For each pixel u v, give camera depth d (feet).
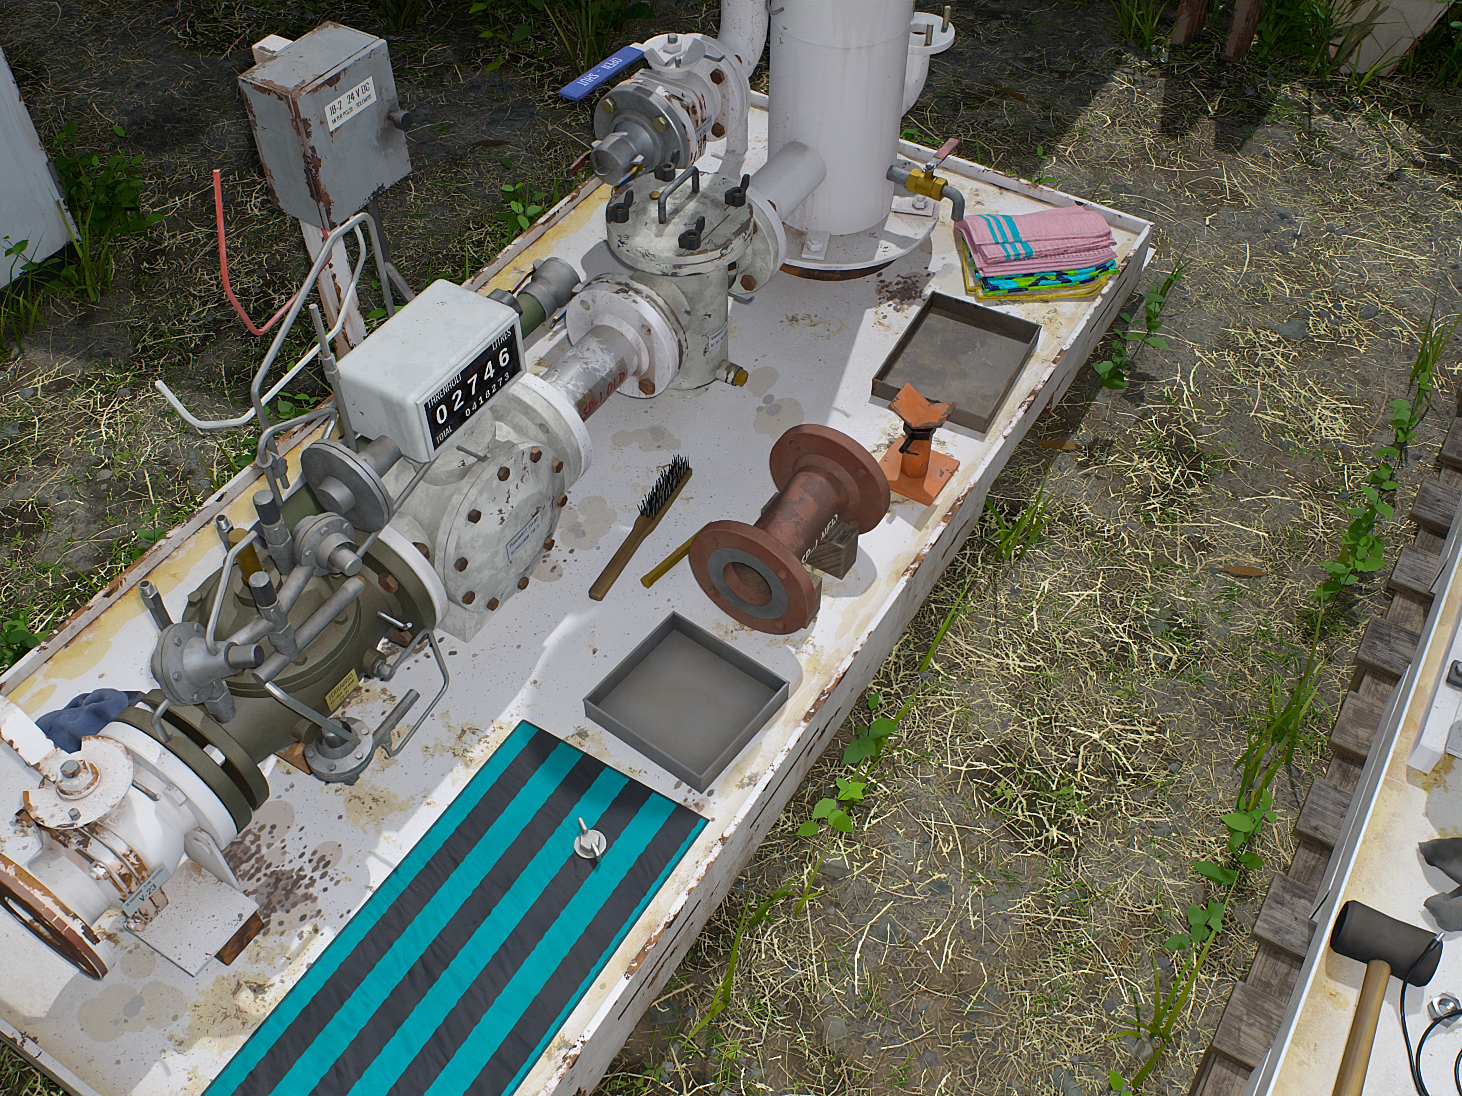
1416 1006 5.010
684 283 6.721
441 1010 5.192
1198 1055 5.721
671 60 7.704
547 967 5.307
